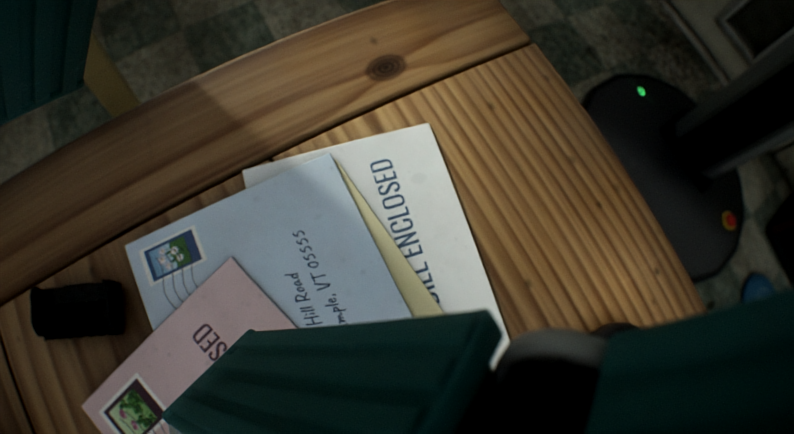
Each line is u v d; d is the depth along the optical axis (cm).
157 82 102.3
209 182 20.7
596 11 132.1
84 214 19.2
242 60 22.9
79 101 97.7
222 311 18.1
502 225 22.1
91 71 37.0
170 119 21.3
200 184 20.6
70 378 16.8
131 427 15.9
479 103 24.1
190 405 5.9
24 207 18.7
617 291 21.9
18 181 19.1
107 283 16.6
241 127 21.7
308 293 19.1
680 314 22.1
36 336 17.1
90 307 17.0
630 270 22.4
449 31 25.5
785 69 55.7
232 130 21.6
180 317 17.7
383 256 20.3
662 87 92.1
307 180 20.6
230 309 18.2
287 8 114.2
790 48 53.7
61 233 18.7
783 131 61.3
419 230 21.2
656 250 23.1
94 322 17.1
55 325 16.3
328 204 20.4
